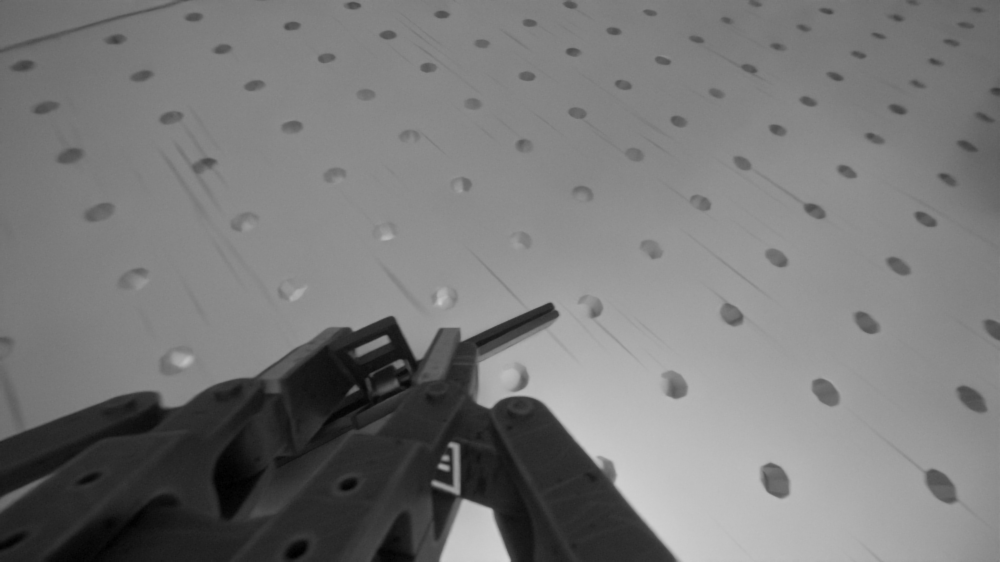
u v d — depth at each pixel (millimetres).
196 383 144
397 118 225
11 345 153
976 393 166
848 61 297
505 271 178
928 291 191
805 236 203
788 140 243
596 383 155
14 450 61
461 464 71
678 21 308
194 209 183
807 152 238
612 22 299
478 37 274
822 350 170
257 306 161
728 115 251
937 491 151
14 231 170
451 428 69
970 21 348
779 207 213
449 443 68
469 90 243
